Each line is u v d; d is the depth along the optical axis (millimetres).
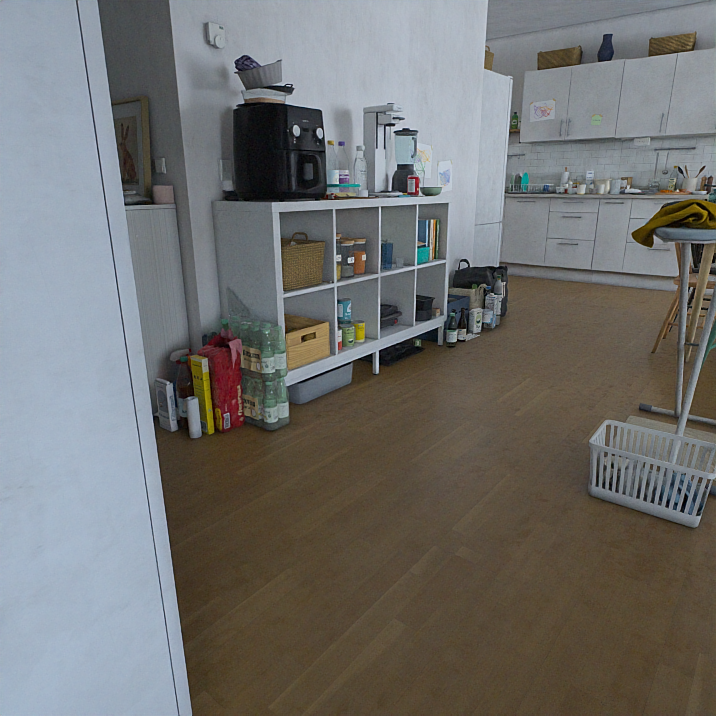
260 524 1684
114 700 649
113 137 526
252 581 1442
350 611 1338
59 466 543
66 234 507
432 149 3696
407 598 1379
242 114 2215
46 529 545
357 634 1269
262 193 2246
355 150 3081
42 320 505
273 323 2332
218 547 1578
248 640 1255
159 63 2204
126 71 2354
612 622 1300
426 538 1613
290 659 1204
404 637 1260
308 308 2703
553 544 1582
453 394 2718
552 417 2443
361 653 1218
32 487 526
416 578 1449
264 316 2357
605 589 1406
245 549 1569
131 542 626
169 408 2289
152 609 668
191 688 1136
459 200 4118
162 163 2338
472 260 4581
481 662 1193
